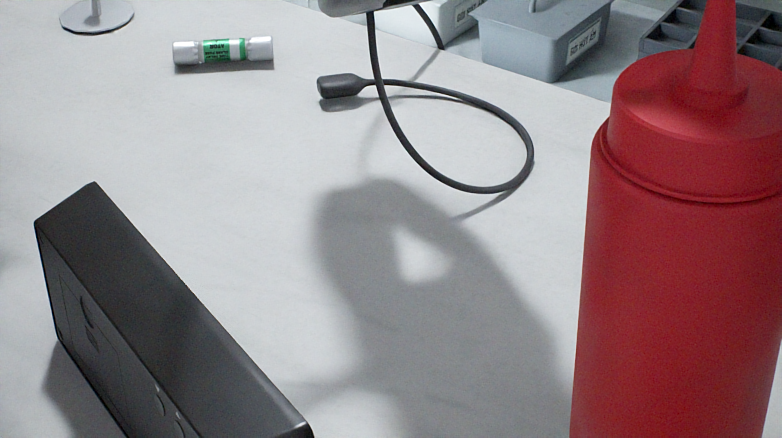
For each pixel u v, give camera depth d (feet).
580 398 1.130
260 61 2.260
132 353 1.326
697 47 0.958
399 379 1.557
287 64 2.248
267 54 2.228
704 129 0.938
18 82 2.214
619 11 7.546
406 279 1.724
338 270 1.744
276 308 1.677
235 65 2.249
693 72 0.966
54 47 2.324
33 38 2.357
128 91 2.178
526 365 1.574
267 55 2.230
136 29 2.378
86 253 1.457
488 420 1.495
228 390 1.253
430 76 2.201
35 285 1.727
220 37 2.342
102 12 2.423
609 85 6.795
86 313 1.465
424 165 1.811
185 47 2.216
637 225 0.975
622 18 7.467
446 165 1.962
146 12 2.439
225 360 1.285
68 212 1.522
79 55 2.295
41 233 1.510
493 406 1.514
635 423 1.074
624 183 0.973
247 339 1.626
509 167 1.953
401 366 1.577
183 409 1.244
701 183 0.943
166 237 1.816
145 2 2.477
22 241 1.814
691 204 0.947
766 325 1.021
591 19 6.900
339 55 2.273
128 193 1.913
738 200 0.943
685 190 0.950
